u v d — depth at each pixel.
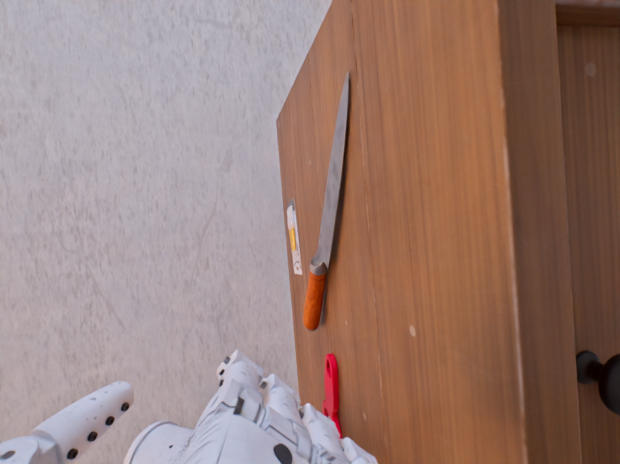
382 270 0.270
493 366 0.160
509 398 0.152
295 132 0.541
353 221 0.323
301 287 0.606
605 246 0.213
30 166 0.646
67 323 0.663
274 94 0.741
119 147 0.678
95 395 0.109
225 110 0.720
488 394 0.165
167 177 0.697
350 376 0.374
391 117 0.234
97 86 0.668
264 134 0.738
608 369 0.184
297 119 0.519
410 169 0.216
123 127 0.679
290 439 0.096
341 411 0.422
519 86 0.143
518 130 0.143
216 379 0.724
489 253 0.156
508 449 0.155
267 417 0.101
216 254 0.720
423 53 0.192
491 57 0.145
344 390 0.402
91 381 0.673
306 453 0.101
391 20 0.223
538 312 0.147
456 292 0.182
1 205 0.637
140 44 0.683
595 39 0.209
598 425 0.213
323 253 0.396
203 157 0.712
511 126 0.142
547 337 0.148
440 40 0.177
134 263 0.687
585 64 0.207
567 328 0.150
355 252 0.325
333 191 0.349
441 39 0.176
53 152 0.654
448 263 0.186
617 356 0.187
